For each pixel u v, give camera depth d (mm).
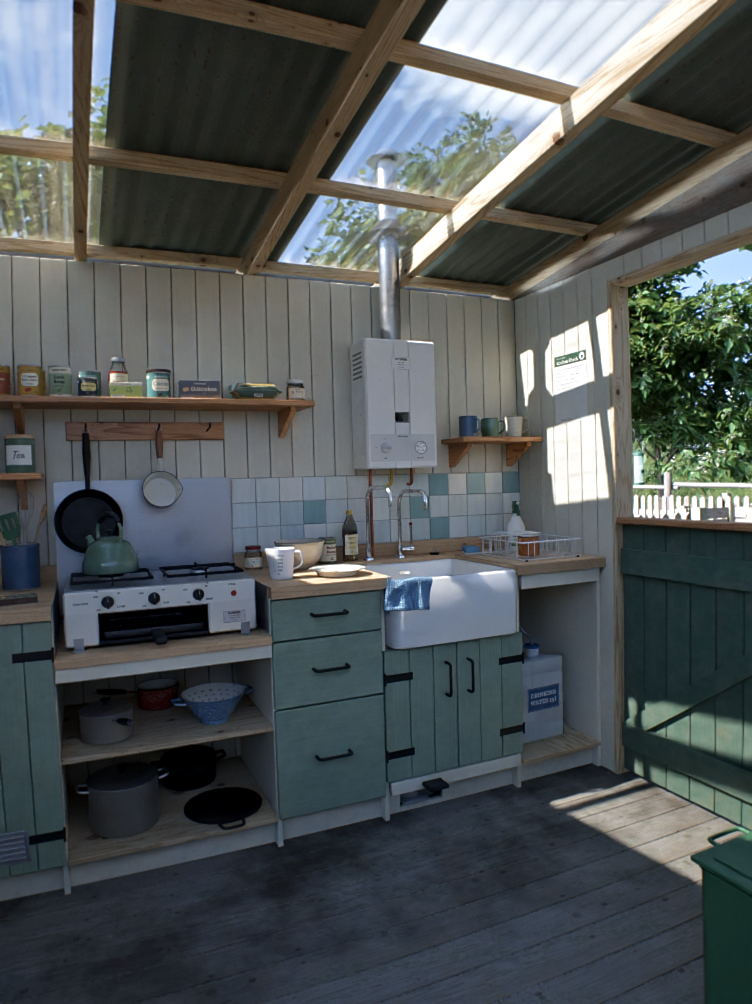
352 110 1778
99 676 2014
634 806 2465
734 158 2163
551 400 3062
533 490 3211
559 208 2702
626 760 2736
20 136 1958
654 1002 1506
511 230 2877
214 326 2709
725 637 2286
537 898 1936
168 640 2184
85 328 2513
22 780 1928
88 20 1389
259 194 2462
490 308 3236
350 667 2344
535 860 2138
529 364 3200
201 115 1965
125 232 2650
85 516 2495
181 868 2143
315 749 2296
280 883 2053
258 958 1712
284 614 2246
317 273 3068
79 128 1749
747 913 1243
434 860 2161
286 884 2047
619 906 1878
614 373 2701
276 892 2006
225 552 2738
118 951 1739
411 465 2882
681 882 1975
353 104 1753
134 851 2058
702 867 1337
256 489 2781
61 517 2457
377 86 1902
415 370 2882
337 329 2922
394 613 2389
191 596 2190
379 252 2902
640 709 2659
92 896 1988
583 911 1864
